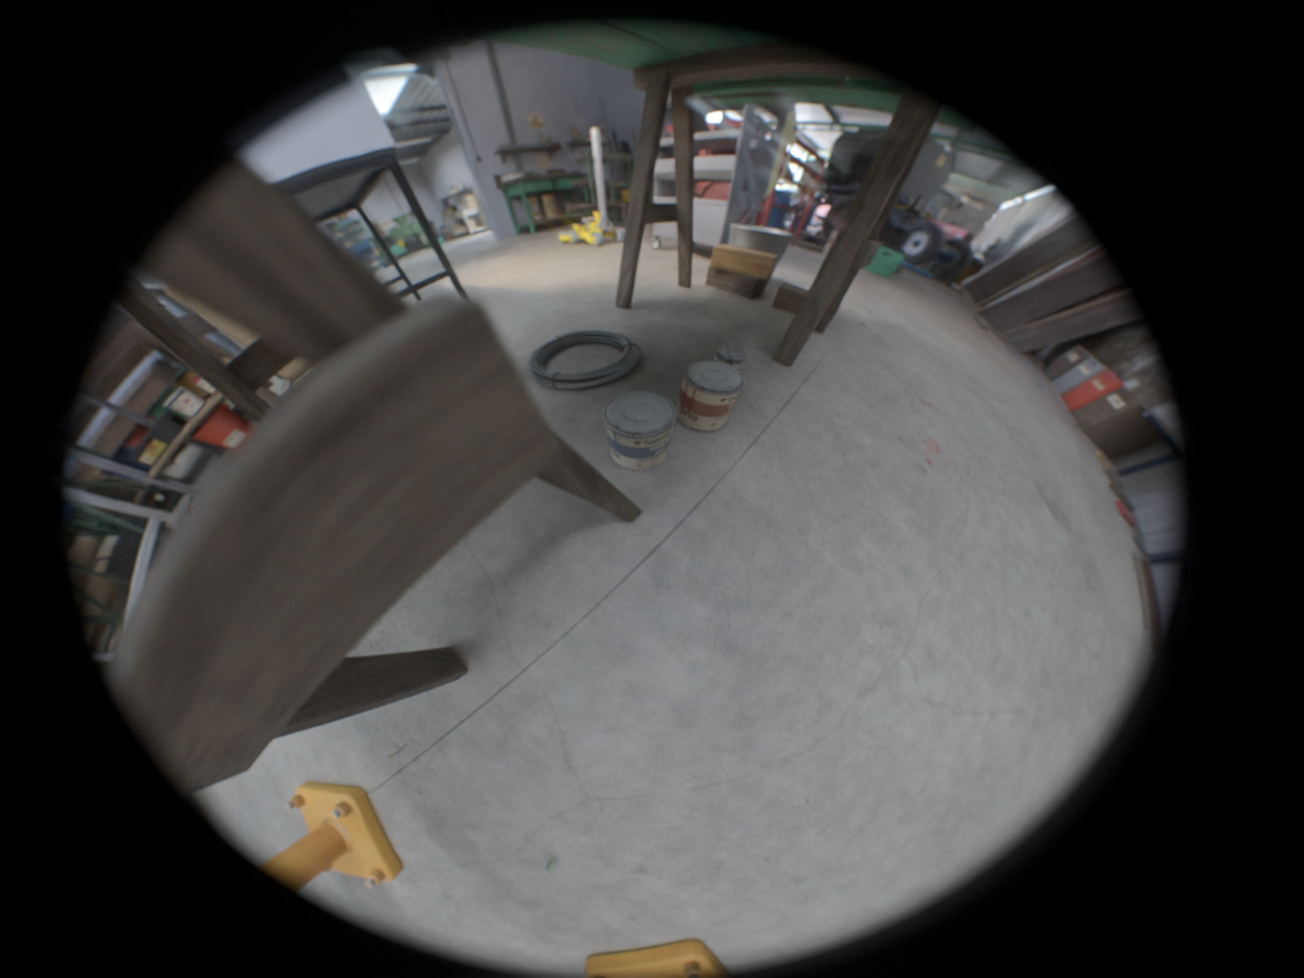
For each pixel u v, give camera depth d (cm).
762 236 61.9
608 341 59.2
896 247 215.5
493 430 6.2
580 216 252.3
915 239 202.1
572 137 138.4
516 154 136.9
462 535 8.2
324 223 239.6
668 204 46.1
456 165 250.3
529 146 129.0
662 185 81.7
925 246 195.2
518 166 153.0
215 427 44.5
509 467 7.8
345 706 10.2
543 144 135.5
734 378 36.7
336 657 5.8
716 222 81.7
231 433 51.7
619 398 34.9
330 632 5.2
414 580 7.5
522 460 8.1
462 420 5.2
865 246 23.9
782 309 72.8
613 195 174.1
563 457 12.8
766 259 60.5
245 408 19.4
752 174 55.4
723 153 82.5
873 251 27.9
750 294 75.1
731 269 70.4
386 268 358.8
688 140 25.7
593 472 16.6
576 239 142.7
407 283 95.7
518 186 164.7
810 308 40.4
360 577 5.3
